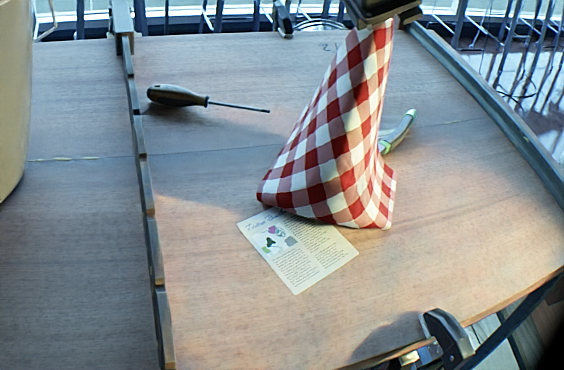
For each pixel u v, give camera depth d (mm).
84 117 705
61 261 487
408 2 365
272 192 525
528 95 2339
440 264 412
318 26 2189
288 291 428
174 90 696
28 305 439
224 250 485
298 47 853
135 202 557
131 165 612
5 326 418
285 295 425
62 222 535
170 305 432
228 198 551
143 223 515
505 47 2469
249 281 446
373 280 418
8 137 497
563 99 2237
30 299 446
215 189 565
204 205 545
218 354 379
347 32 901
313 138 501
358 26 409
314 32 904
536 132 2005
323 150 482
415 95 697
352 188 468
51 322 422
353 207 470
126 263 481
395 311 378
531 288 346
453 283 385
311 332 382
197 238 503
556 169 441
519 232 411
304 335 381
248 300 427
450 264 408
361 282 420
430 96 691
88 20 3036
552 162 497
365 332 367
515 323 478
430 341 351
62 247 504
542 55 2801
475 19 3032
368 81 457
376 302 394
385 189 518
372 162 500
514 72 2604
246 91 739
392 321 369
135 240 508
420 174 541
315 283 431
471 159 546
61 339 405
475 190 494
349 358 347
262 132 651
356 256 450
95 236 516
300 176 502
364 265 438
